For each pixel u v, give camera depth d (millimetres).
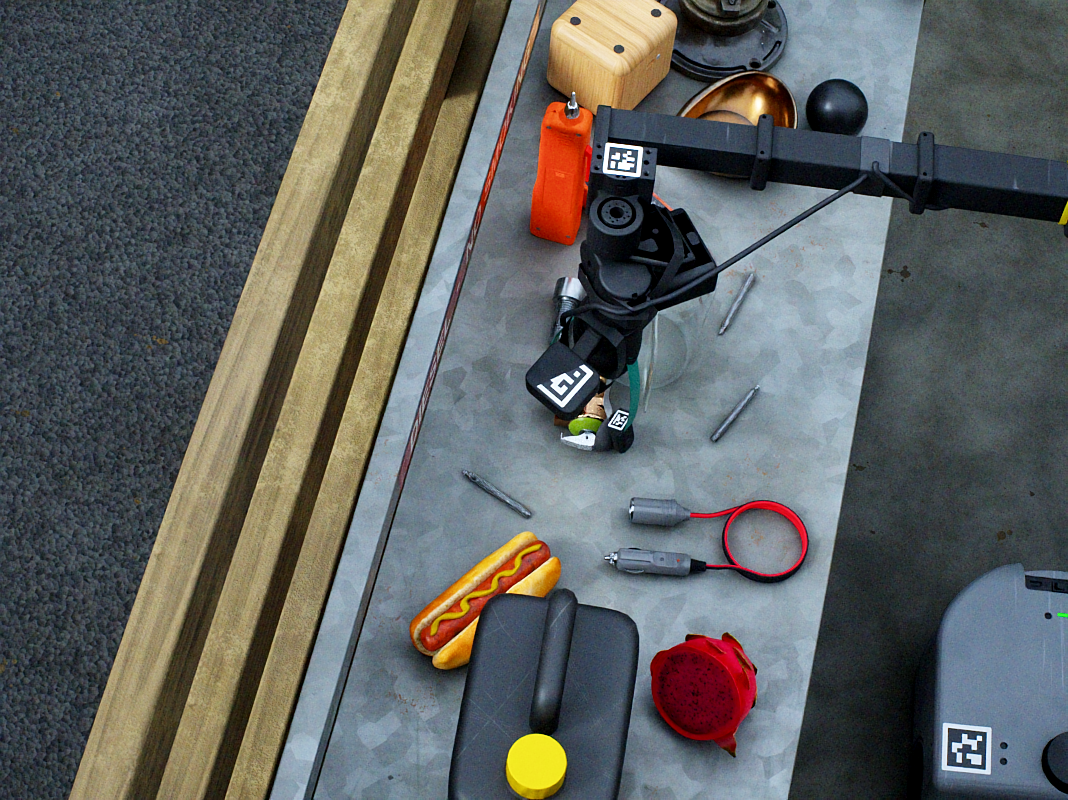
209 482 1518
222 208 3082
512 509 2007
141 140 3137
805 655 1946
